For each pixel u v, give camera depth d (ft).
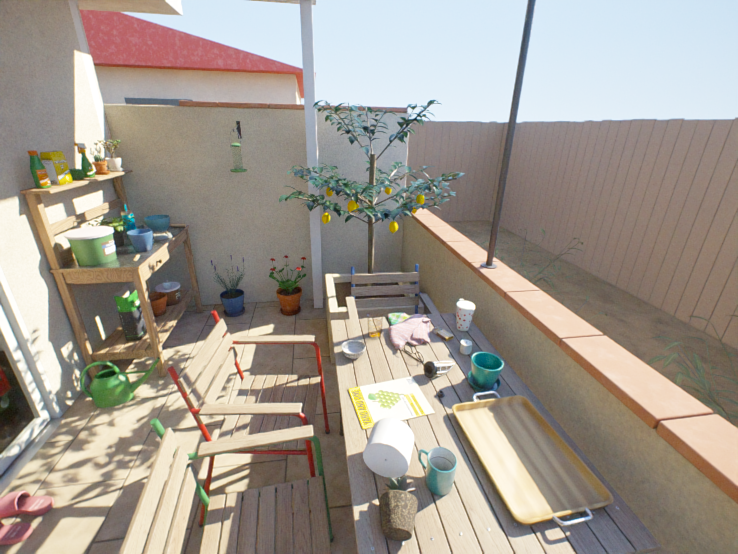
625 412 3.463
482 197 22.319
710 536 2.747
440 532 2.905
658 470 3.149
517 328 5.260
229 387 7.924
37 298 6.589
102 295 8.607
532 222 18.508
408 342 5.469
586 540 2.869
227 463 6.147
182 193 10.105
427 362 4.710
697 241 10.612
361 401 4.254
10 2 6.281
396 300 7.643
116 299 7.729
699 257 10.577
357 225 11.296
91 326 8.133
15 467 5.980
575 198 15.426
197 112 9.389
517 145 19.542
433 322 6.046
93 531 5.087
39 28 6.944
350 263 11.767
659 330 10.629
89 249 6.947
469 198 22.207
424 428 3.908
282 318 10.799
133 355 7.909
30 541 4.951
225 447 3.880
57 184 6.805
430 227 8.951
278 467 6.093
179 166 9.823
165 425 6.894
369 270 9.167
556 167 16.524
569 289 13.261
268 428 5.063
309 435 4.053
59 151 6.852
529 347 4.983
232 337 9.786
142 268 7.343
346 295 9.455
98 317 8.409
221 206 10.412
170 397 7.601
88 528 5.123
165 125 9.388
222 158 9.917
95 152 8.585
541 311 4.904
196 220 10.454
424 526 2.946
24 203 6.389
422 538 2.860
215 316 5.558
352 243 11.505
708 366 9.028
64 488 5.674
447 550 2.782
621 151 13.052
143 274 7.374
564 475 3.388
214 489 5.705
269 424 5.131
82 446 6.414
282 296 10.612
